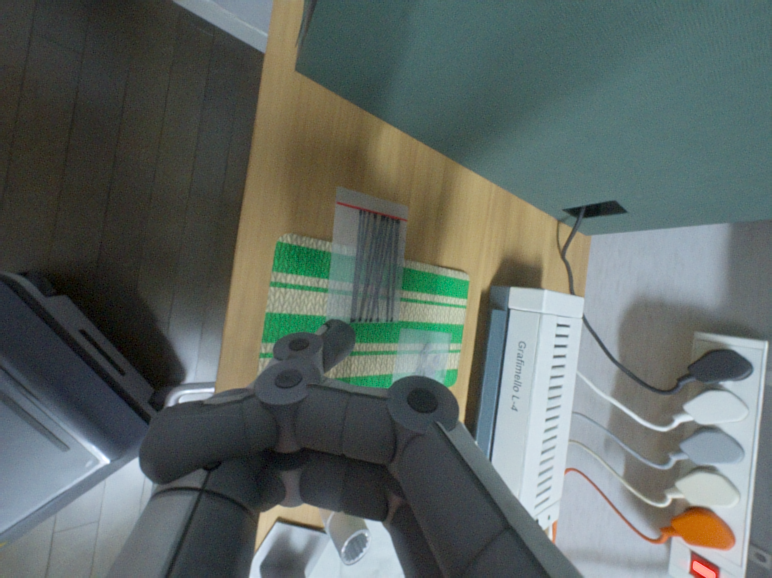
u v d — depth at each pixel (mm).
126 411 558
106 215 666
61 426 469
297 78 190
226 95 790
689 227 393
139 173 695
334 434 56
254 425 55
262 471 65
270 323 186
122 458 530
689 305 383
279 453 69
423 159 259
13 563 615
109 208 668
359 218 216
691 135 196
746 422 307
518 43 146
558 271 427
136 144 689
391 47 159
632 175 260
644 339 419
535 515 281
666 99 169
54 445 465
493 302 315
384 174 235
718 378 318
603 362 459
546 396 277
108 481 696
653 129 196
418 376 67
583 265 479
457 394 307
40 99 598
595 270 486
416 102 201
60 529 653
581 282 479
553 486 299
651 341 412
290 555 204
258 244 182
